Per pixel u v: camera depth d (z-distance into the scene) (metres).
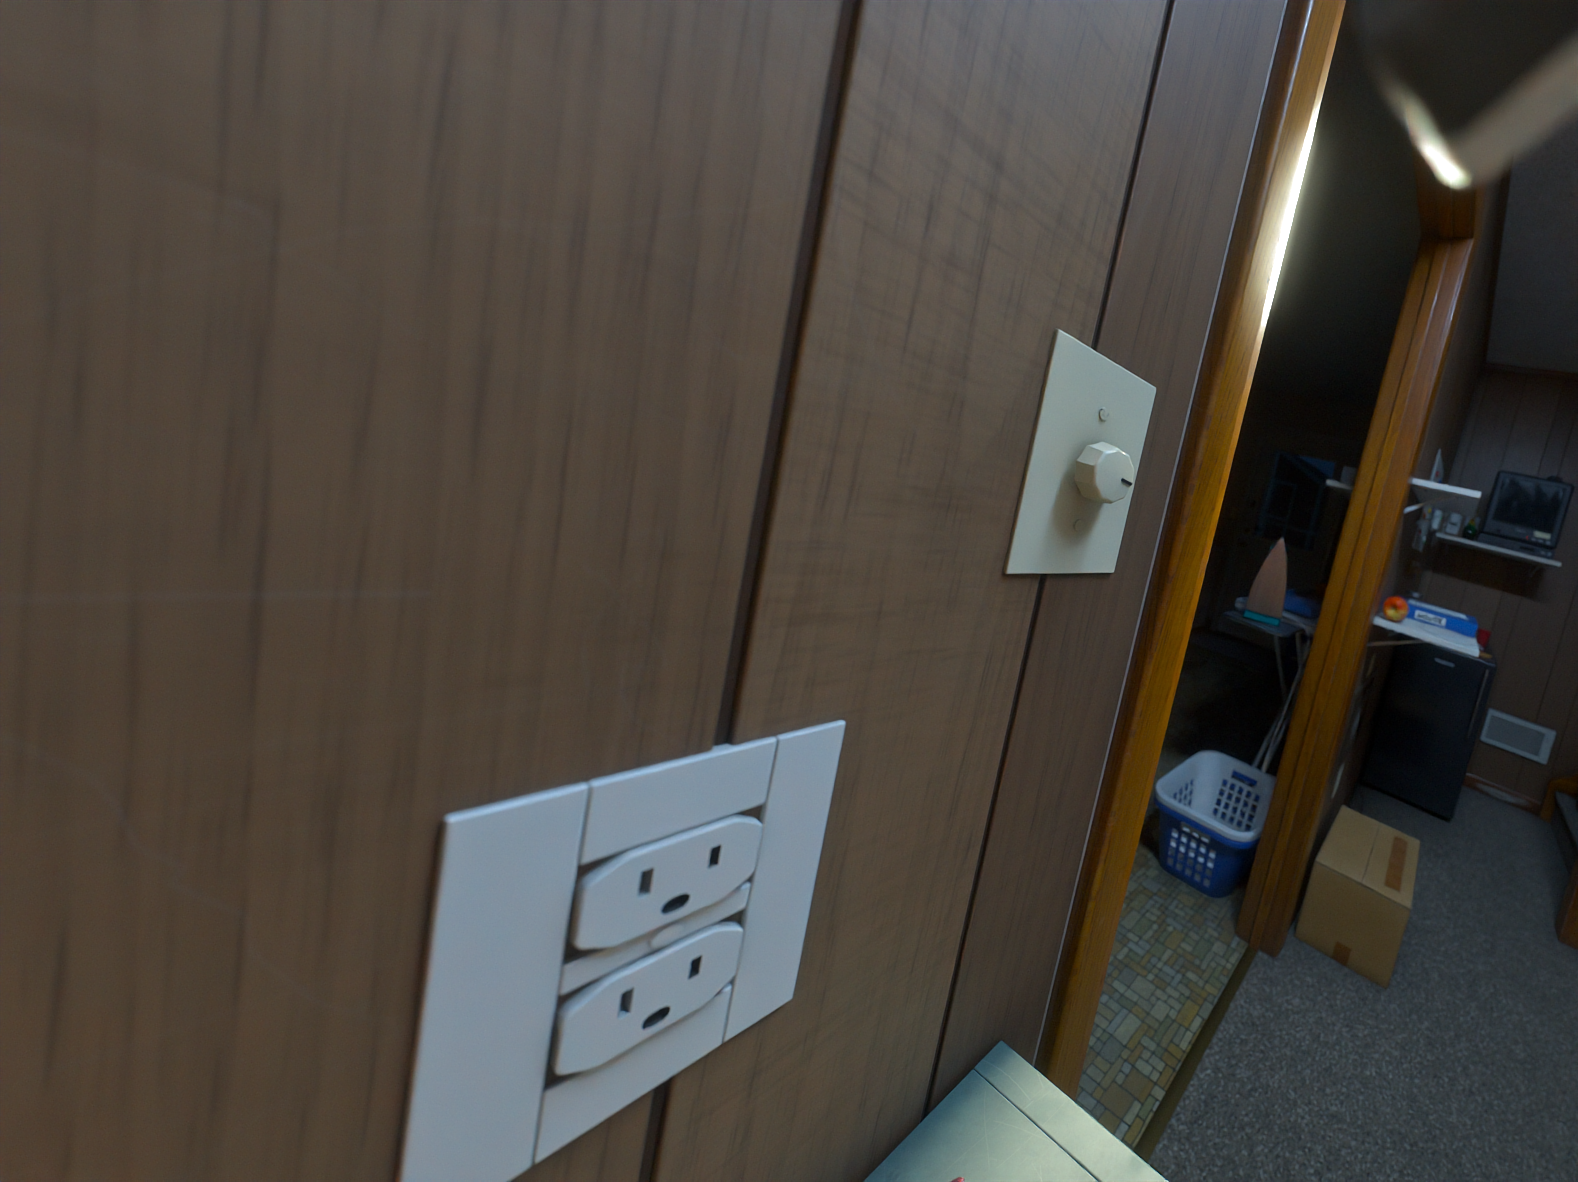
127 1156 0.083
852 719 0.171
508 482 0.099
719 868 0.144
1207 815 1.771
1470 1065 1.166
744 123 0.114
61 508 0.068
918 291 0.155
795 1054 0.184
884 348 0.151
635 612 0.119
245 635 0.081
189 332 0.072
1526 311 2.078
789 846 0.161
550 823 0.114
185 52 0.068
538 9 0.089
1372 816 2.133
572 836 0.118
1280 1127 0.949
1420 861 1.905
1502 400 2.652
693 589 0.127
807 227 0.130
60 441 0.067
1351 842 1.508
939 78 0.146
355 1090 0.101
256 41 0.071
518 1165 0.124
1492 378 2.671
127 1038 0.080
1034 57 0.169
